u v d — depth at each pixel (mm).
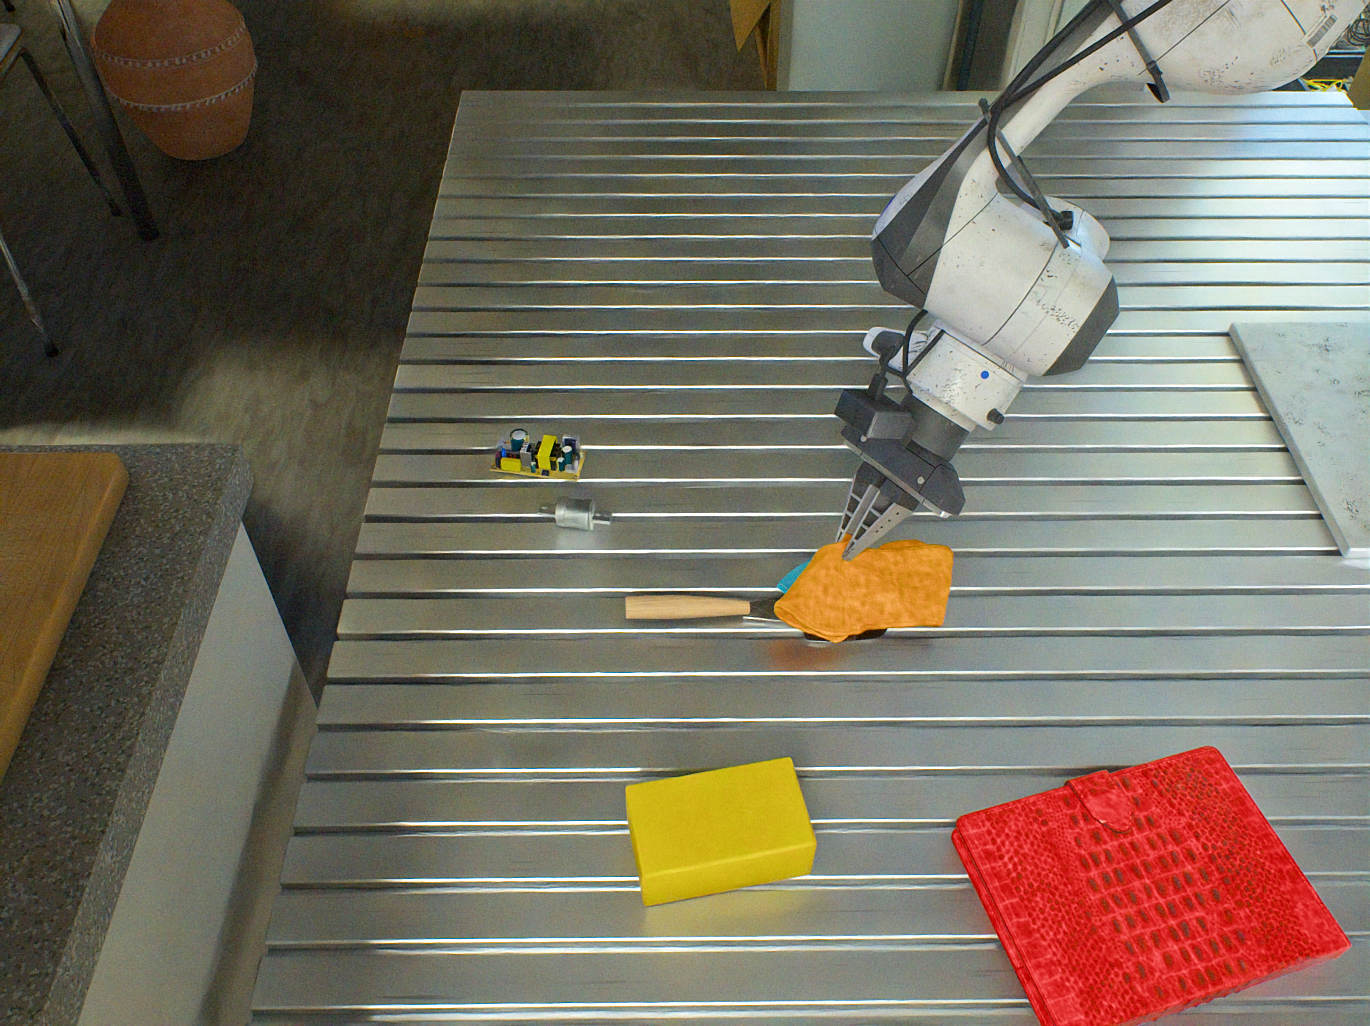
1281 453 1152
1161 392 1211
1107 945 794
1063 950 792
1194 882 825
